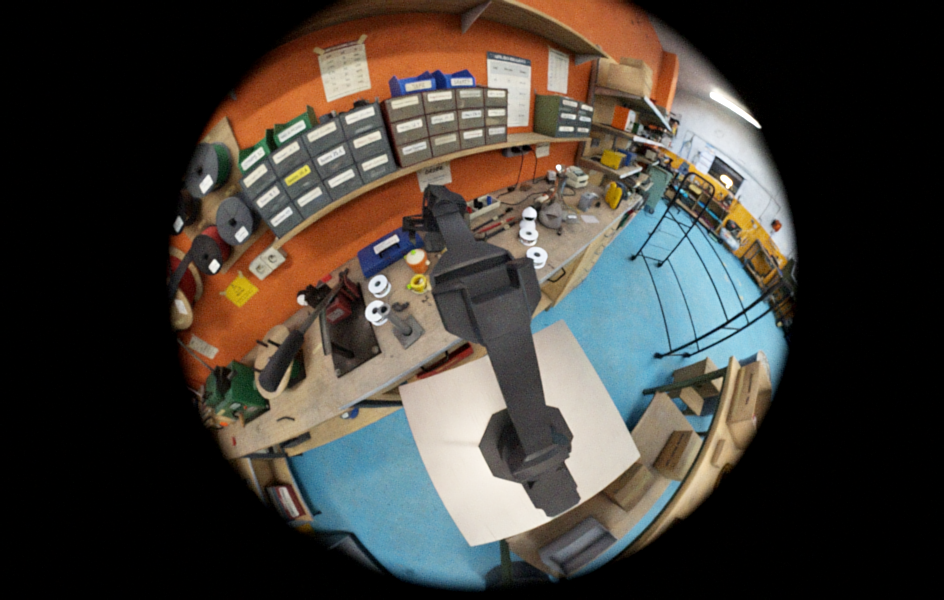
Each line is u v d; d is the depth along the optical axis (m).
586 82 0.659
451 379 0.392
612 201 0.846
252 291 0.400
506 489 0.224
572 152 1.122
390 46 0.227
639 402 0.897
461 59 0.372
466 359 1.093
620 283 1.577
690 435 0.384
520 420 0.155
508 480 0.234
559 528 0.333
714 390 0.506
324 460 0.644
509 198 0.912
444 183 0.772
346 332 0.483
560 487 0.186
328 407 0.396
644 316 1.332
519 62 0.452
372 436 0.870
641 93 0.475
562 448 0.175
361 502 0.484
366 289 0.598
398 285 0.603
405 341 0.477
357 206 0.591
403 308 0.533
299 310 0.630
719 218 1.899
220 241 0.183
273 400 0.348
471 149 0.556
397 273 0.636
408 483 0.674
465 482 0.238
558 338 0.440
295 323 0.586
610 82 0.569
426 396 0.366
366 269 0.602
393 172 0.467
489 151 0.778
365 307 0.543
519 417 0.154
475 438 0.306
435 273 0.204
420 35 0.234
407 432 0.922
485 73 0.457
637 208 2.063
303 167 0.277
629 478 0.395
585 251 0.851
